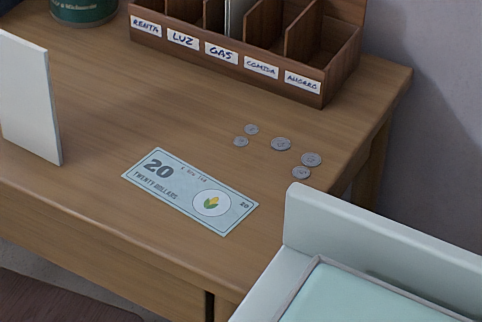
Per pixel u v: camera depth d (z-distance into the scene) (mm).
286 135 1169
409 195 1450
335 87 1223
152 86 1238
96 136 1162
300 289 759
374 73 1266
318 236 821
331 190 1112
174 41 1268
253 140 1161
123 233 1043
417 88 1323
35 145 1125
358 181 1387
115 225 1051
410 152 1398
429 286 786
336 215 794
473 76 1263
